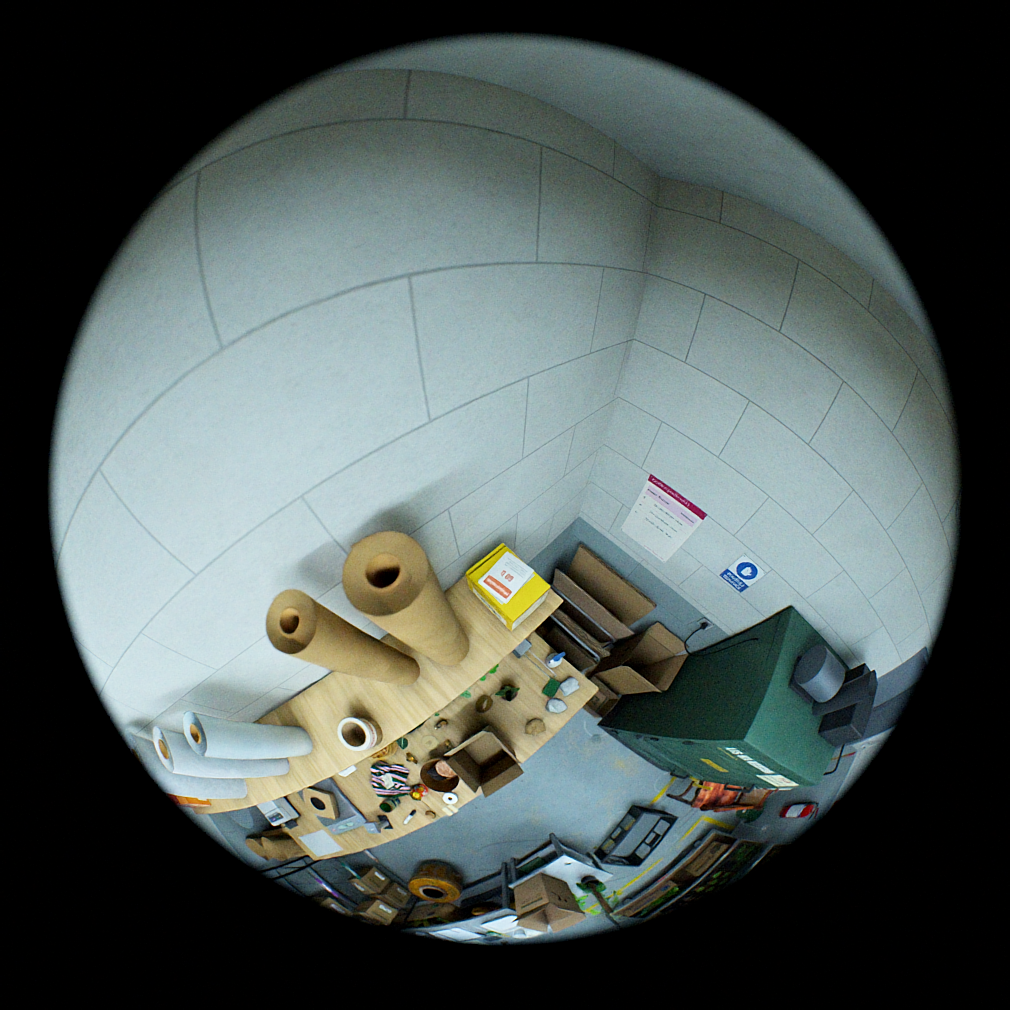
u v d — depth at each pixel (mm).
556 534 1510
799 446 551
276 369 243
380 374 358
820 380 405
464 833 999
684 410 849
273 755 313
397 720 598
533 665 1343
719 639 1168
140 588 145
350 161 123
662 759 1091
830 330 301
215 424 210
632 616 1613
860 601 397
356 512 468
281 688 532
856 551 421
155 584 175
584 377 764
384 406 395
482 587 773
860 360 250
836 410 392
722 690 780
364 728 503
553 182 291
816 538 579
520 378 579
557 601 874
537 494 1002
